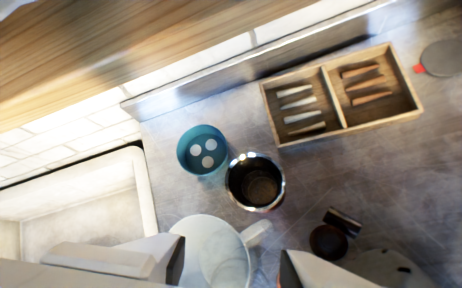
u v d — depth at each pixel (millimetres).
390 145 520
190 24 149
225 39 162
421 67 532
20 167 868
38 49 182
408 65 541
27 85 177
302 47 571
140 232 985
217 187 609
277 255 540
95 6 174
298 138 573
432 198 480
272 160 488
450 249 459
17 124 201
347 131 524
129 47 157
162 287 65
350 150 541
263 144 598
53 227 1114
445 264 456
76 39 172
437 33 537
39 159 843
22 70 182
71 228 1085
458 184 474
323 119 566
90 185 953
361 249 497
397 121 512
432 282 336
